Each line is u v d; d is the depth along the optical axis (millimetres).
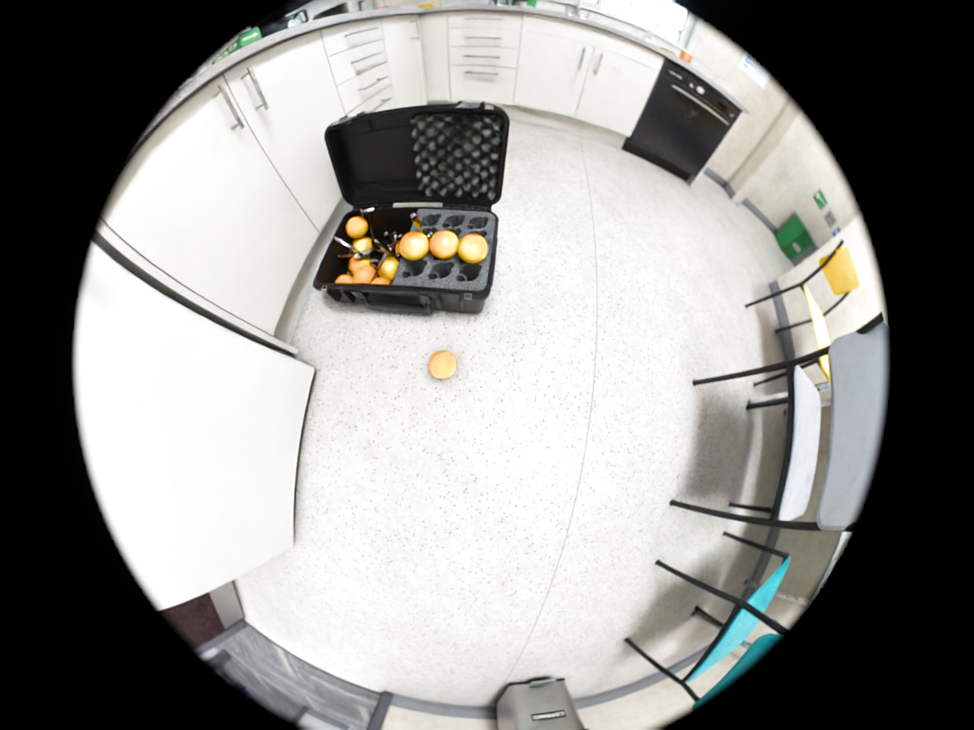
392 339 764
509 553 615
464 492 661
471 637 516
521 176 969
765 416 716
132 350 97
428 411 715
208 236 275
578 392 737
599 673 404
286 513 535
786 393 492
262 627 379
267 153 325
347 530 613
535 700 286
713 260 920
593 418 718
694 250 921
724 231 1011
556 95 850
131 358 96
